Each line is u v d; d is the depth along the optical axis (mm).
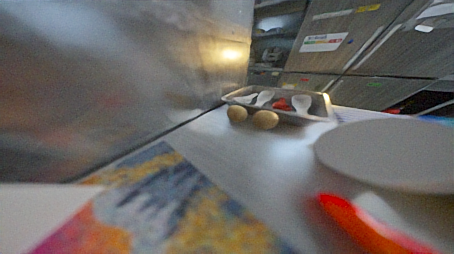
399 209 83
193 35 135
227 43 190
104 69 89
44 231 70
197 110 214
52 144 86
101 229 74
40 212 68
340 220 67
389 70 734
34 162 83
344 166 96
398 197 90
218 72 209
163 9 98
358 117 205
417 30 578
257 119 154
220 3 143
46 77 70
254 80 1693
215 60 187
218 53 184
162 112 152
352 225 62
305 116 146
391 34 609
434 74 658
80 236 71
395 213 81
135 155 132
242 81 318
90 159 111
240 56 244
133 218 79
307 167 116
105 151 119
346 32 700
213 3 135
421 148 68
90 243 68
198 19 128
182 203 87
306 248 67
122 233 72
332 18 685
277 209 84
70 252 65
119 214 81
